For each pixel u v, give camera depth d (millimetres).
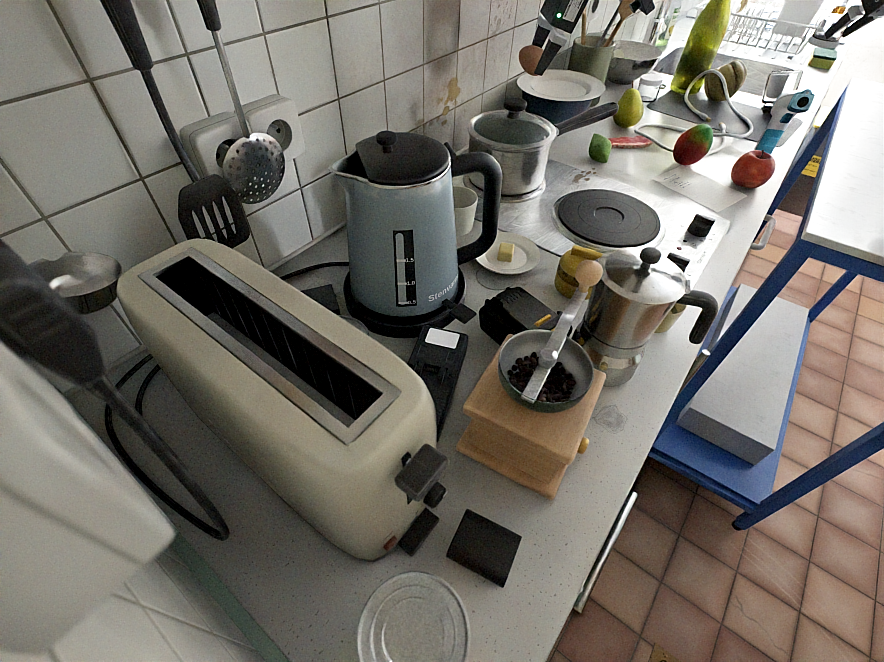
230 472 470
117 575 126
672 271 461
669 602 1181
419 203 480
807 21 1509
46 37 375
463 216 725
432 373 529
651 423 518
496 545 394
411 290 554
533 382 391
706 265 712
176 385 435
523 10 904
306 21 550
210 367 333
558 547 425
